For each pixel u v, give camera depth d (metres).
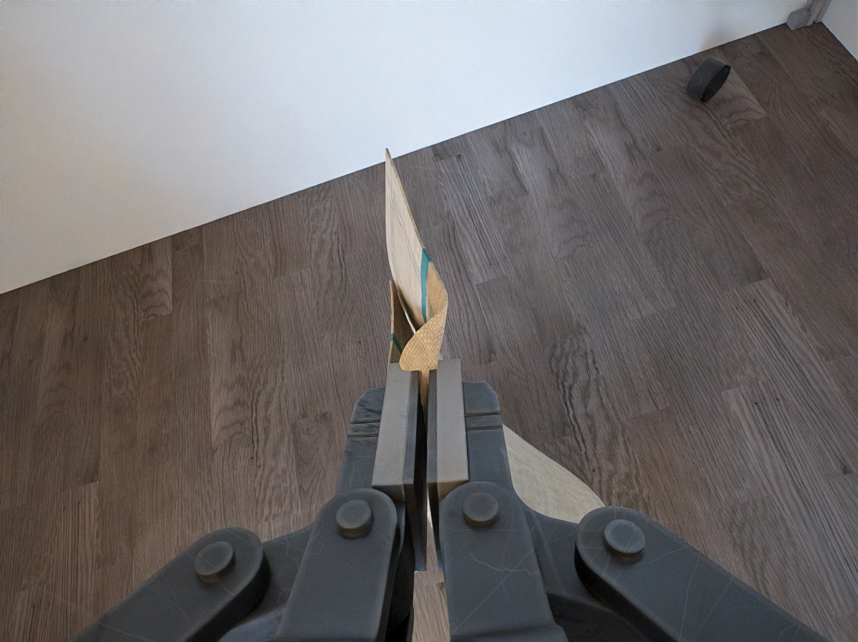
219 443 0.648
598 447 0.552
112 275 0.801
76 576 0.618
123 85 0.579
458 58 0.649
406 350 0.107
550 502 0.188
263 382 0.670
